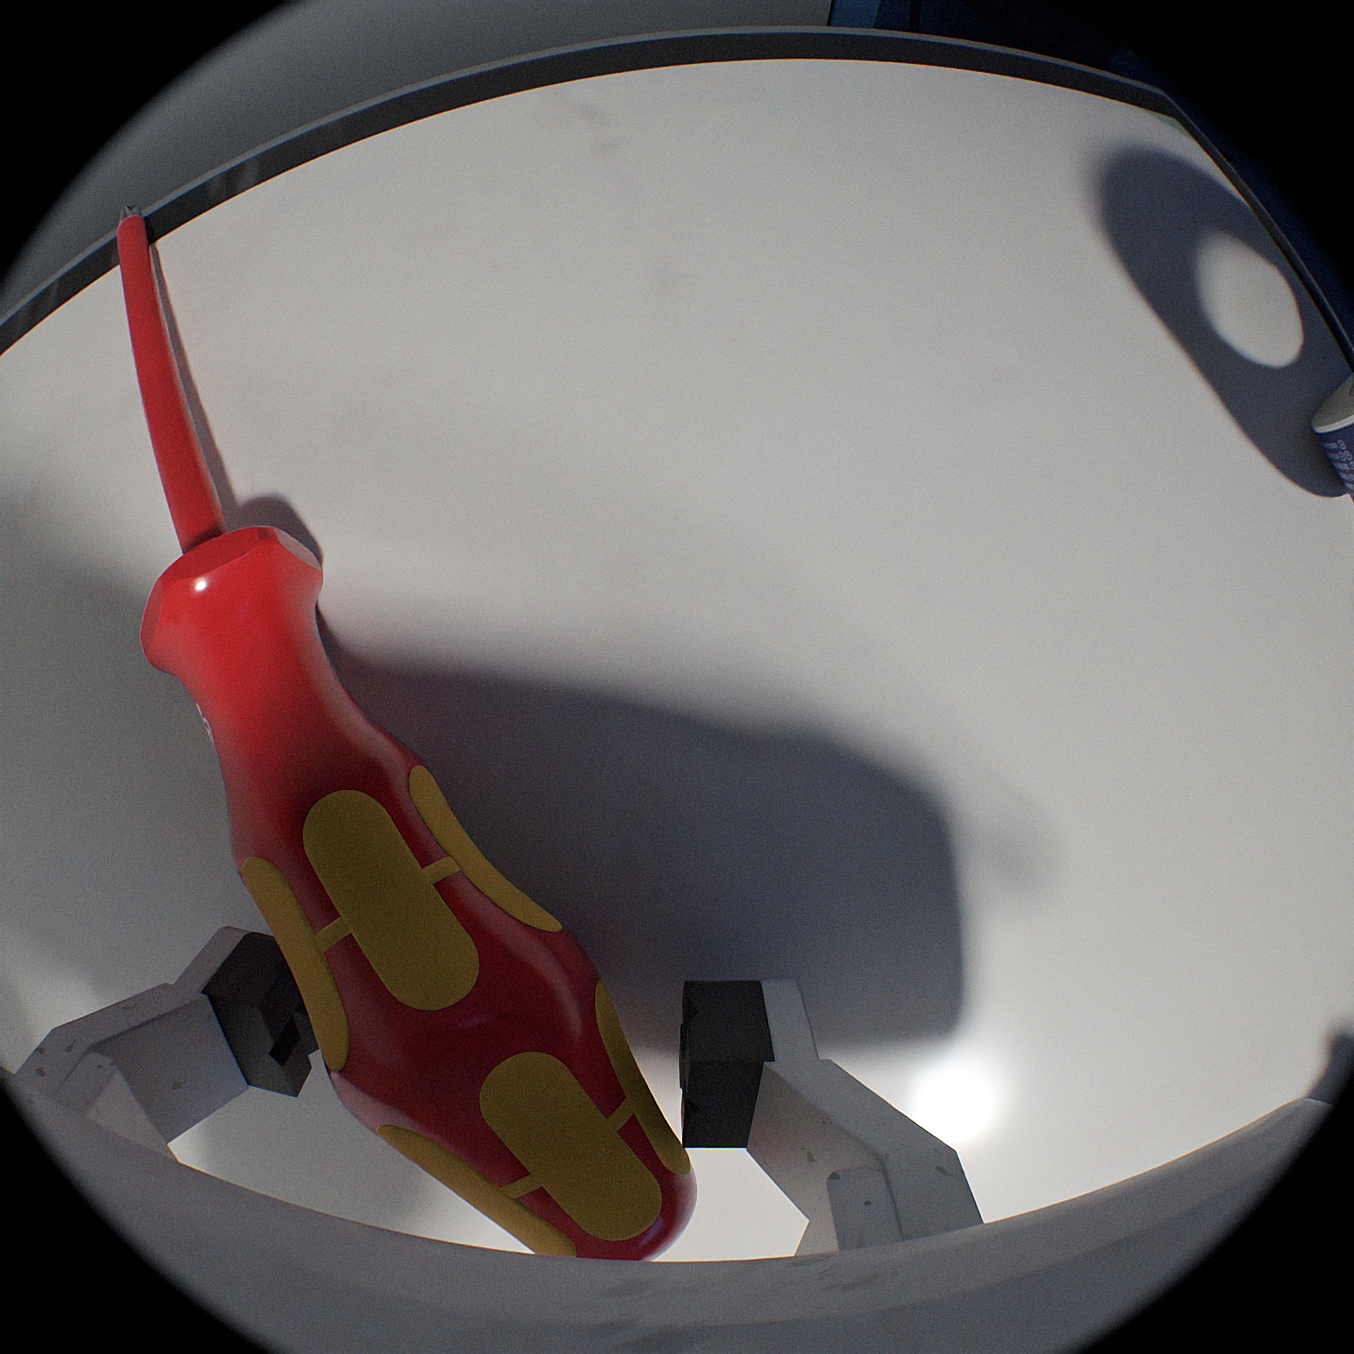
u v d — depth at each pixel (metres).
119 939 0.095
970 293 0.116
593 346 0.112
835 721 0.103
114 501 0.107
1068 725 0.104
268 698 0.075
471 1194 0.061
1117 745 0.104
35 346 0.114
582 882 0.099
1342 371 0.123
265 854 0.067
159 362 0.094
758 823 0.101
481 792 0.101
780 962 0.098
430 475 0.108
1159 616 0.107
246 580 0.079
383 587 0.105
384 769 0.076
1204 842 0.101
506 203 0.118
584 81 0.125
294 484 0.107
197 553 0.075
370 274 0.115
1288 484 0.114
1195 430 0.114
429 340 0.112
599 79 0.125
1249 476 0.113
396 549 0.106
